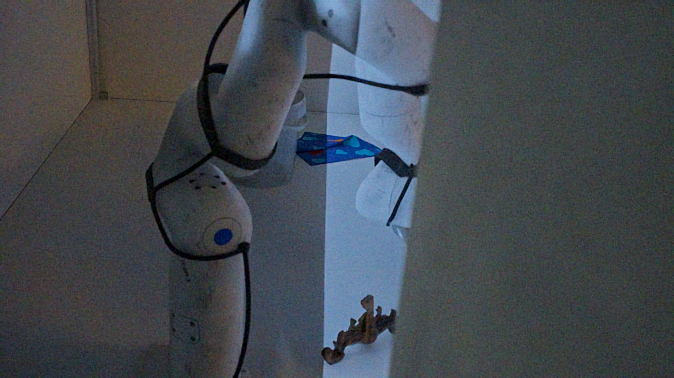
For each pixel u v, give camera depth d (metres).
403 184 1.126
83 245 1.396
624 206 0.131
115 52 2.027
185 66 2.049
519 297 0.189
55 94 1.746
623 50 0.136
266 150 0.907
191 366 0.993
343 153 1.869
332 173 1.763
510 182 0.205
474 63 0.262
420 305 0.340
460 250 0.263
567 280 0.156
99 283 1.293
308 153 1.852
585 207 0.149
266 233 1.491
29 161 1.598
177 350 0.995
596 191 0.144
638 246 0.125
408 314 0.375
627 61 0.134
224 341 0.986
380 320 1.198
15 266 1.318
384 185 1.132
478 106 0.251
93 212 1.509
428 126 0.354
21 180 1.557
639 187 0.126
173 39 2.017
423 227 0.348
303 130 1.985
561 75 0.169
